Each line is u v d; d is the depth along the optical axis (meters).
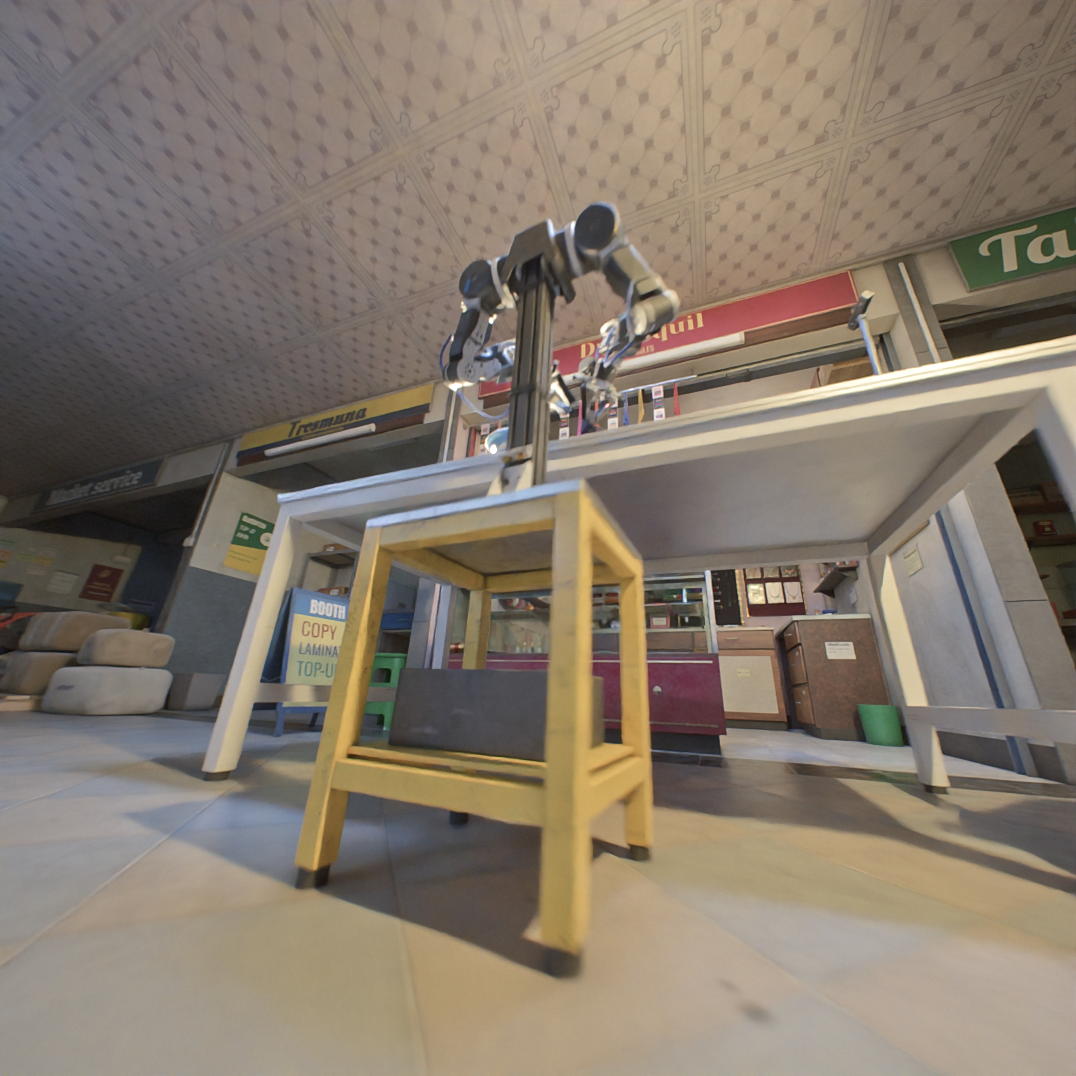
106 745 1.403
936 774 1.102
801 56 1.476
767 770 1.365
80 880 0.467
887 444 0.840
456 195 1.926
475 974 0.335
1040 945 0.405
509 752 0.474
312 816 0.489
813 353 2.252
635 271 0.828
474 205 1.964
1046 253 1.843
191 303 2.525
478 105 1.628
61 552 5.807
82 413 3.617
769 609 3.818
